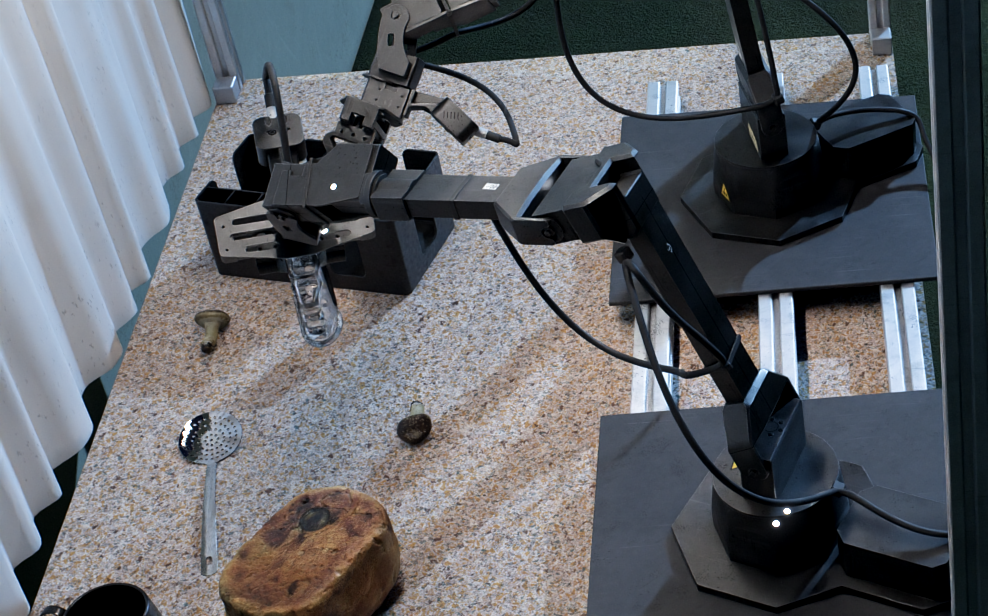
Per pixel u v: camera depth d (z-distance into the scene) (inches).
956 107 47.24
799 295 91.67
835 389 86.43
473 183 71.11
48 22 85.35
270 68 74.92
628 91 105.93
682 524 77.35
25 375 81.71
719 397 86.34
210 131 104.58
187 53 103.96
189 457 84.55
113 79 92.80
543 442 84.55
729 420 72.47
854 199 94.33
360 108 80.24
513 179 70.41
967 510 55.65
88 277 87.34
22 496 81.19
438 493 82.37
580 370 88.15
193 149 123.72
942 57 46.03
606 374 87.86
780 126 90.57
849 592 74.52
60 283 85.74
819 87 105.45
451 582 78.38
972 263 49.86
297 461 84.26
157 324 91.98
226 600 73.41
